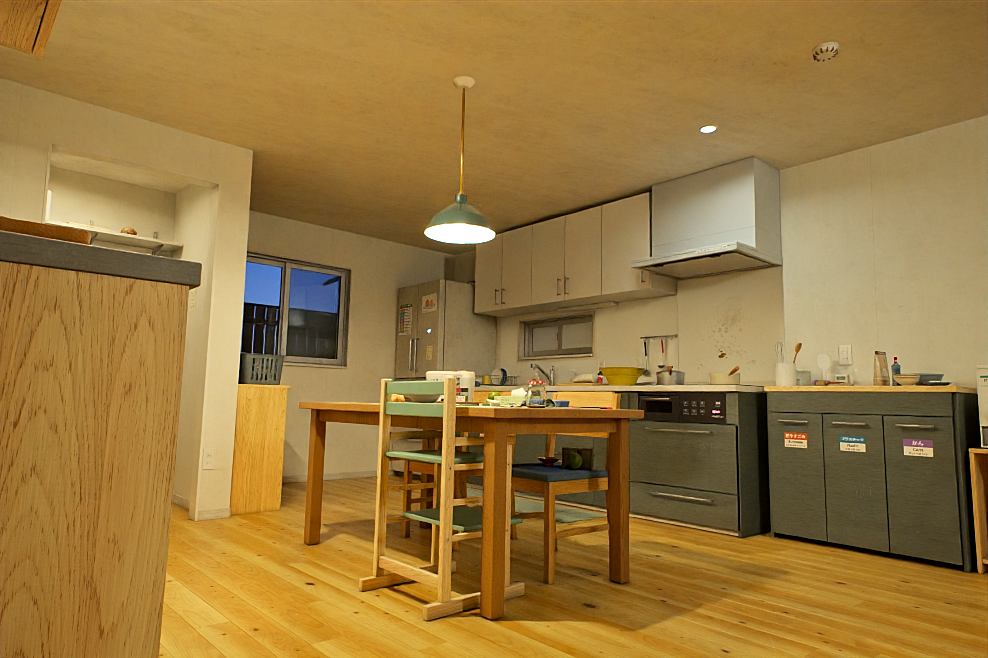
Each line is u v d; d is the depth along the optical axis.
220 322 3.825
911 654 1.907
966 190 3.403
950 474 2.978
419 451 2.504
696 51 2.803
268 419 4.041
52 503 0.668
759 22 2.590
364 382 5.922
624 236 4.634
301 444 5.473
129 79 3.177
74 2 2.577
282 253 5.473
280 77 3.109
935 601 2.450
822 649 1.919
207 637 1.898
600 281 4.767
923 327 3.488
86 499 0.688
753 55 2.828
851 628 2.112
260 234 5.356
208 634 1.922
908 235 3.582
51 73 3.147
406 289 6.097
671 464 3.869
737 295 4.302
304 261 5.597
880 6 2.484
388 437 2.480
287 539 3.217
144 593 0.719
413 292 6.001
